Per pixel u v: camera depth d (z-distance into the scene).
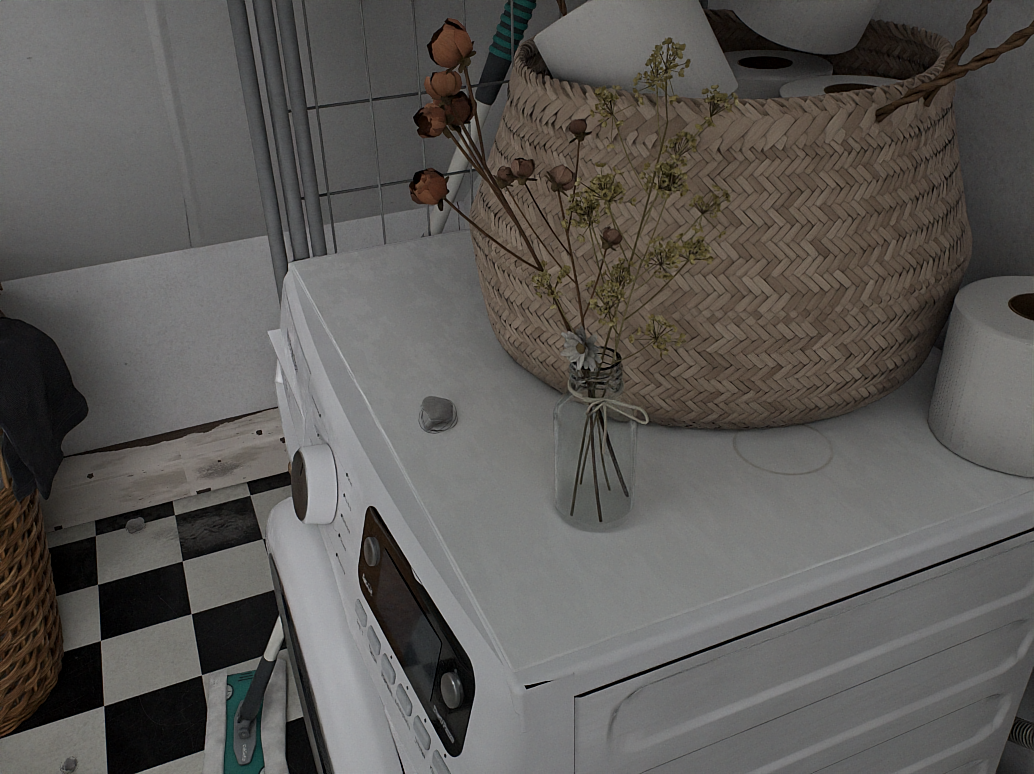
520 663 0.481
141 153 1.375
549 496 0.599
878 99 0.560
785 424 0.653
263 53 0.841
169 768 1.425
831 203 0.563
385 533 0.597
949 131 0.627
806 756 0.613
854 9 0.670
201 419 2.017
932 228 0.607
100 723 1.502
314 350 0.785
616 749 0.526
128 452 1.946
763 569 0.534
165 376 1.939
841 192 0.563
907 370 0.647
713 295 0.575
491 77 0.982
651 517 0.577
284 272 0.969
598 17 0.571
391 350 0.773
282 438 2.028
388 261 0.930
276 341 0.917
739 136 0.547
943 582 0.583
